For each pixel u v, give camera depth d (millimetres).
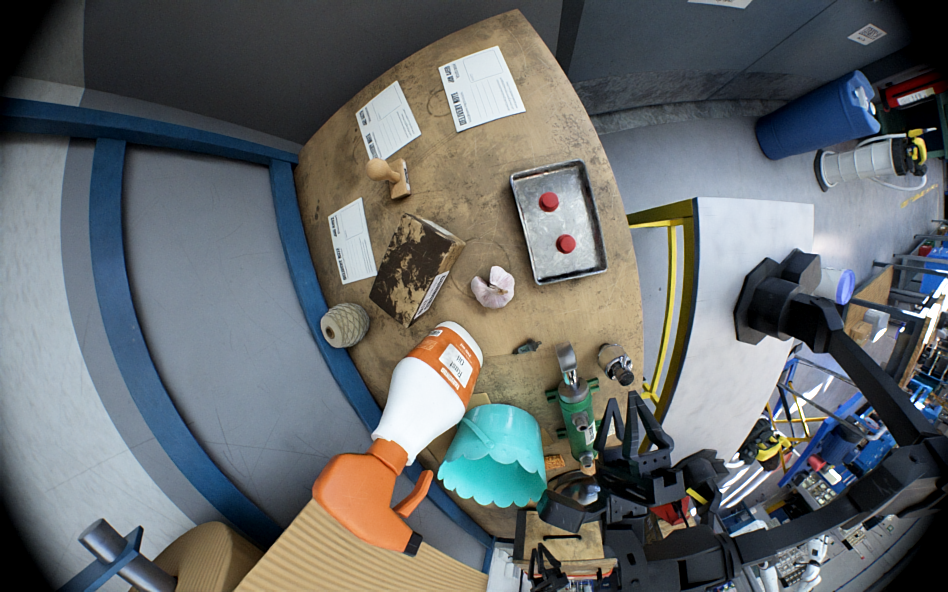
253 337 224
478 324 301
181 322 119
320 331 328
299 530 67
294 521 69
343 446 308
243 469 129
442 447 412
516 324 286
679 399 301
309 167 313
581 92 584
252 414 181
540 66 179
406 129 248
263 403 205
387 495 92
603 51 349
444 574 144
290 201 302
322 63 189
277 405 226
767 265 175
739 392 245
